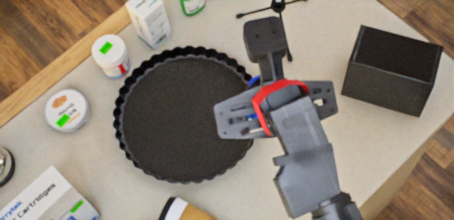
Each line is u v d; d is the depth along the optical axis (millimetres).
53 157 1186
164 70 1244
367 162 1140
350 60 1094
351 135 1163
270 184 1136
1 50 2350
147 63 1234
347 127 1170
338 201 645
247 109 771
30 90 1248
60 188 970
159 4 1167
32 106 1233
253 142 1142
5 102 1240
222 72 1233
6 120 1225
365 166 1137
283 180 647
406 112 1155
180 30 1281
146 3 1170
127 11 1308
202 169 1154
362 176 1130
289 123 652
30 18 2400
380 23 1256
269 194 1128
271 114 655
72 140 1198
